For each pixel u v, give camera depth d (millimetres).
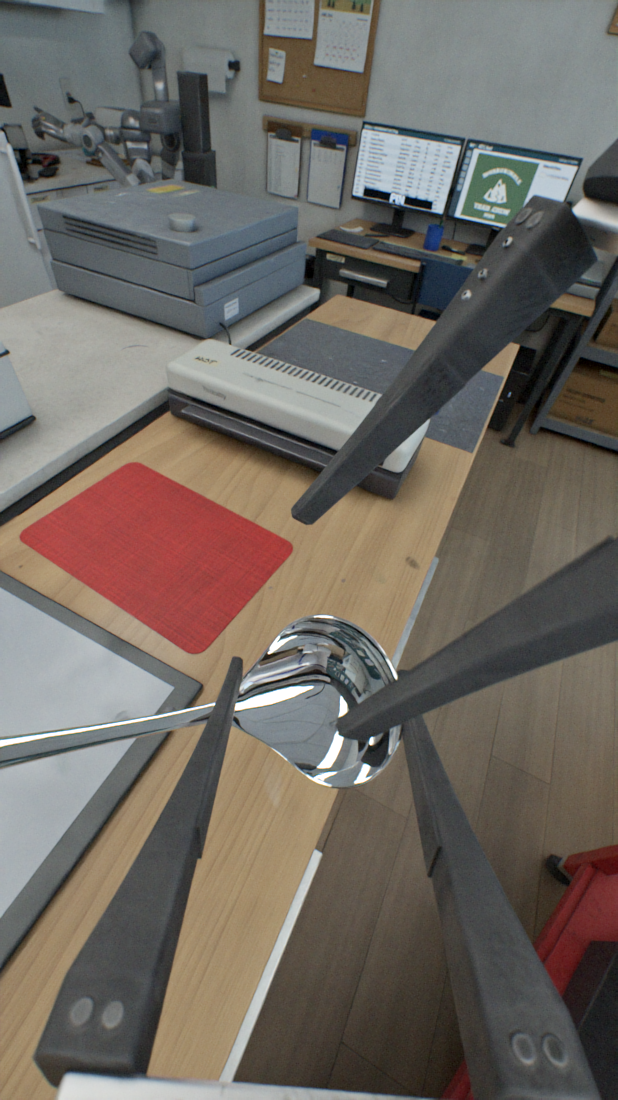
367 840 1158
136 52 1701
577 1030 730
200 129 1864
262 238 1128
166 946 98
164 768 434
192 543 629
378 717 102
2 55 2056
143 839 394
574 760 1344
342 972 984
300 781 437
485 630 86
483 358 135
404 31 2059
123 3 2431
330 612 574
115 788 411
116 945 94
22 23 2074
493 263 123
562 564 1895
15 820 388
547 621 77
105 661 493
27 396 840
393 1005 956
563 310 1956
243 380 738
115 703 463
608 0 1750
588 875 973
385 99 2245
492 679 92
